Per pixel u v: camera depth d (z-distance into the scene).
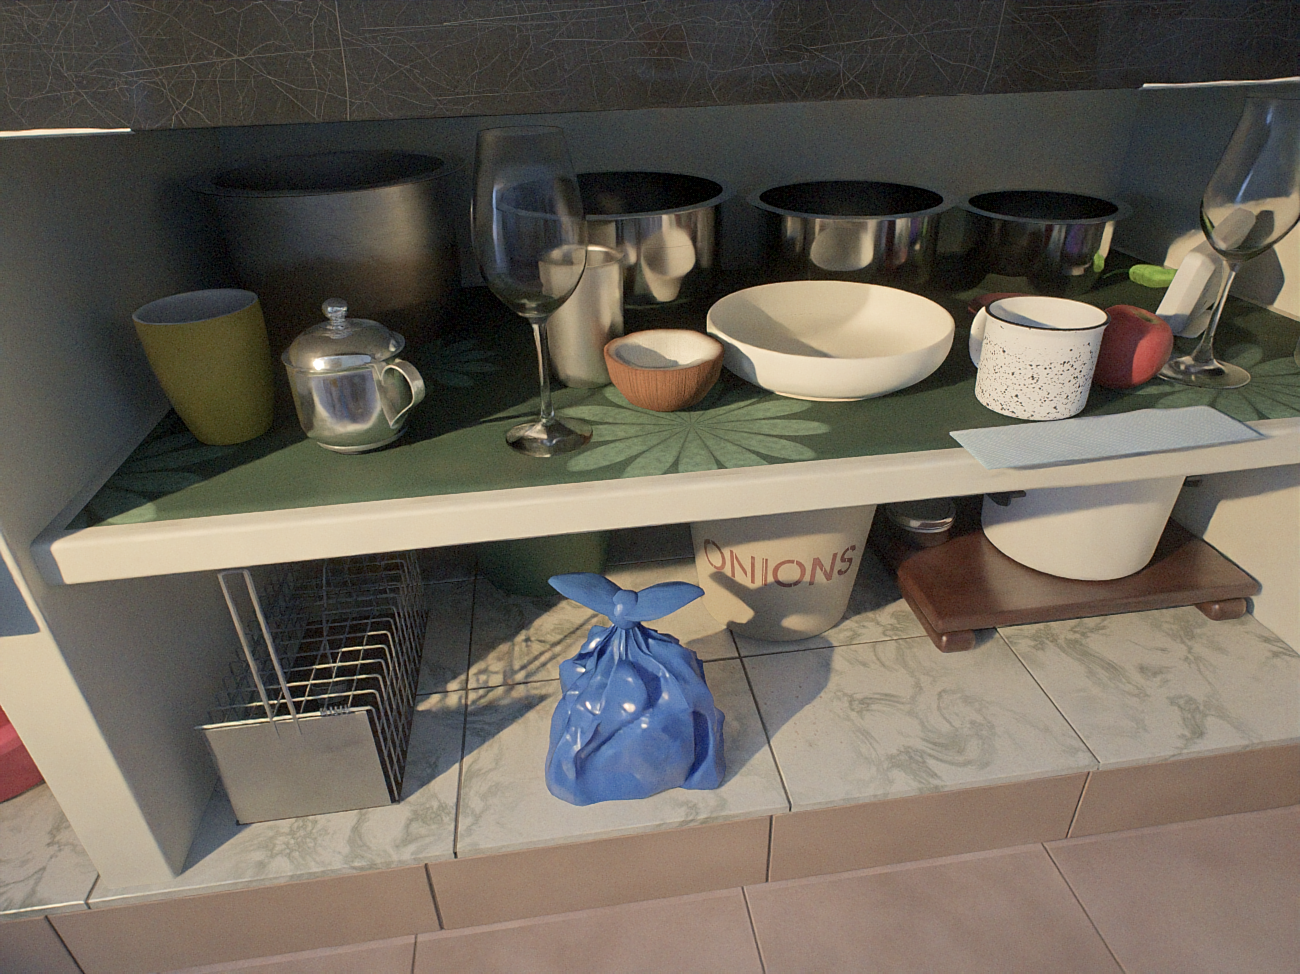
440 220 0.813
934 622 0.887
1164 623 0.938
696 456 0.620
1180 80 0.453
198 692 0.758
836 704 0.843
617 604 0.715
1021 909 0.761
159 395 0.736
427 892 0.726
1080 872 0.792
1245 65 0.454
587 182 0.970
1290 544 0.889
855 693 0.855
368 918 0.733
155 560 0.555
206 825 0.735
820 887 0.786
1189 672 0.869
